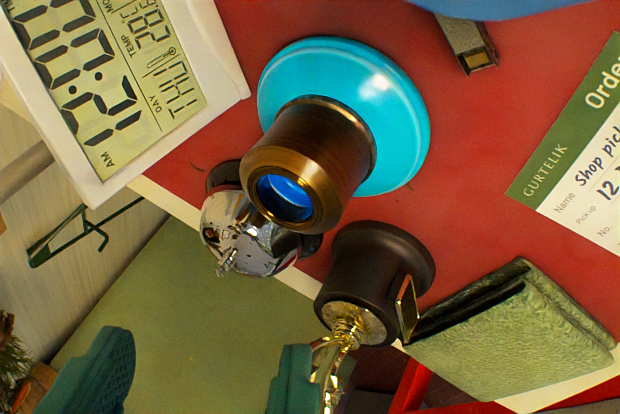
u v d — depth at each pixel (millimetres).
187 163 319
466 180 231
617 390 336
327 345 251
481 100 199
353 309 254
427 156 232
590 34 158
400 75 201
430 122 218
